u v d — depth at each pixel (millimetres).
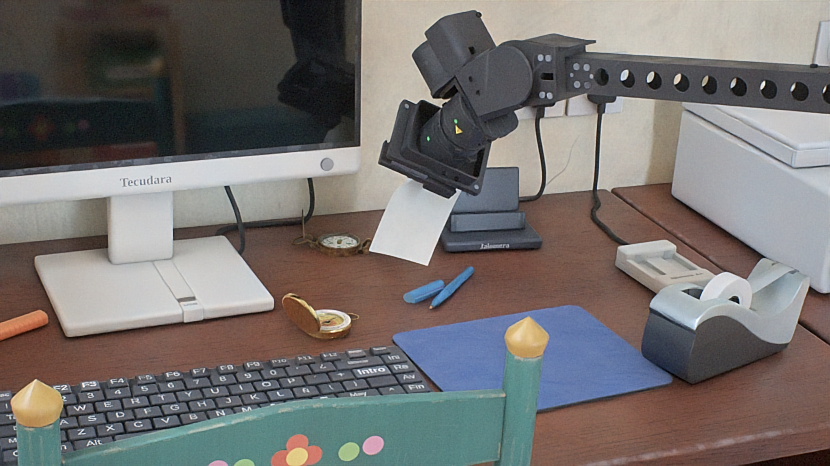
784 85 1091
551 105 1768
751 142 1669
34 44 1372
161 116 1447
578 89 1229
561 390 1329
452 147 1348
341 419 997
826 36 1924
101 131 1425
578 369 1371
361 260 1603
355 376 1307
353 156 1554
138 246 1509
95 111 1417
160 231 1513
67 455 930
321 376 1299
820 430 1306
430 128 1365
